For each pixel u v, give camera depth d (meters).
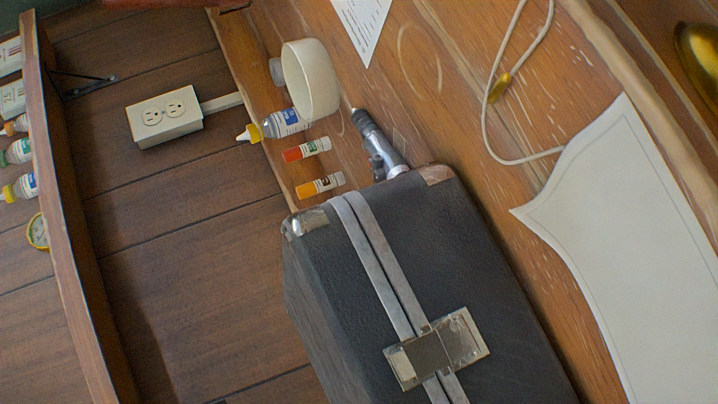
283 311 0.736
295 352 0.713
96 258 0.733
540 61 0.286
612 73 0.237
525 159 0.330
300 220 0.379
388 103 0.508
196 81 0.884
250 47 0.900
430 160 0.467
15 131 0.750
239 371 0.692
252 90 0.861
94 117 0.832
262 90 0.864
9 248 0.716
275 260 0.767
